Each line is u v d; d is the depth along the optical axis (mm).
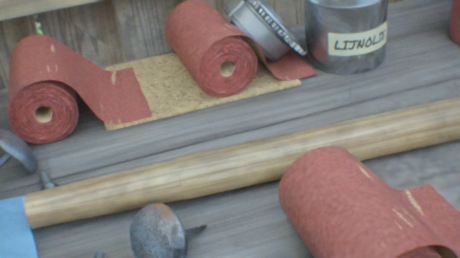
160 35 799
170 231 430
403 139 526
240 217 496
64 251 482
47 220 489
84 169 570
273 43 655
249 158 507
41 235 499
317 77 672
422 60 682
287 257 455
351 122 529
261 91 650
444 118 531
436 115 531
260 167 507
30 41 660
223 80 635
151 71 710
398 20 772
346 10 631
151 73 706
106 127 619
